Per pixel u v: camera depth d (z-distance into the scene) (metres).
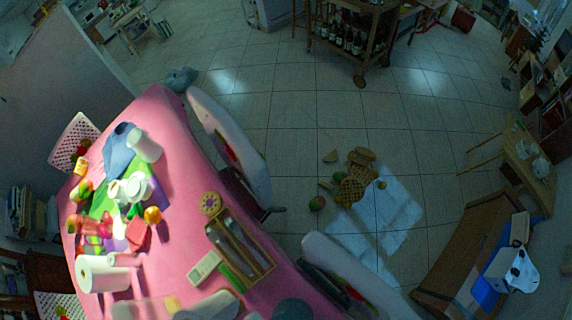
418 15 1.686
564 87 0.576
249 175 0.495
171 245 0.588
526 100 1.145
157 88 0.924
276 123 1.695
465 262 0.775
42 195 0.978
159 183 0.694
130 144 0.620
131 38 2.492
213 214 0.613
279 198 1.420
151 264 0.554
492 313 0.506
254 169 0.481
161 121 0.829
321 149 1.563
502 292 0.514
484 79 1.844
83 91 1.070
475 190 1.289
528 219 0.605
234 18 2.635
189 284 0.528
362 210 1.338
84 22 2.584
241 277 0.505
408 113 1.658
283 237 1.299
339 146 1.563
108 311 0.434
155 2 3.958
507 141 0.812
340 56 2.027
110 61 1.356
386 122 1.630
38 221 0.742
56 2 0.407
